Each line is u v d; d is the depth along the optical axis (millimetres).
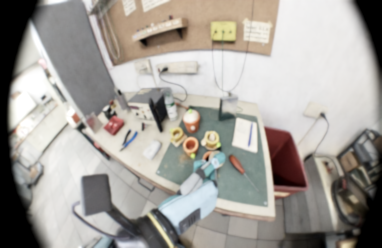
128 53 577
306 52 276
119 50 576
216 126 448
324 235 352
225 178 294
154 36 466
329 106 332
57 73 326
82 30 414
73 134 1936
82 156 1392
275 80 426
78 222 628
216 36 376
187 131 444
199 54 490
